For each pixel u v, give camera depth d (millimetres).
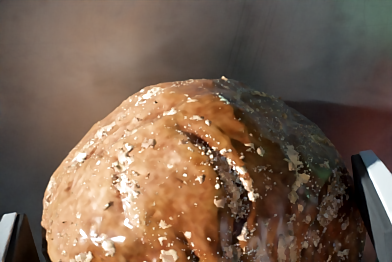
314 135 202
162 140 180
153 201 173
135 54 216
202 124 182
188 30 214
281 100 210
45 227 194
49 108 221
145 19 211
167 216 172
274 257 177
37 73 215
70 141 227
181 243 171
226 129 181
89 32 211
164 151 179
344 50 223
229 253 173
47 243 189
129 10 209
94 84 219
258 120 189
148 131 182
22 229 191
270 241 176
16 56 212
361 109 234
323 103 231
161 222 172
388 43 224
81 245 177
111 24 211
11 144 225
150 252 172
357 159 195
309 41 221
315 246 187
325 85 228
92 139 195
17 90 217
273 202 177
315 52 222
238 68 222
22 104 219
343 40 222
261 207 176
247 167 177
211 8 212
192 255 172
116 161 181
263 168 179
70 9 207
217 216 172
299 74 225
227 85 199
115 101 222
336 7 216
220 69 221
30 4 205
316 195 185
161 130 181
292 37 219
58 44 212
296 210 180
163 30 213
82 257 177
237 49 219
